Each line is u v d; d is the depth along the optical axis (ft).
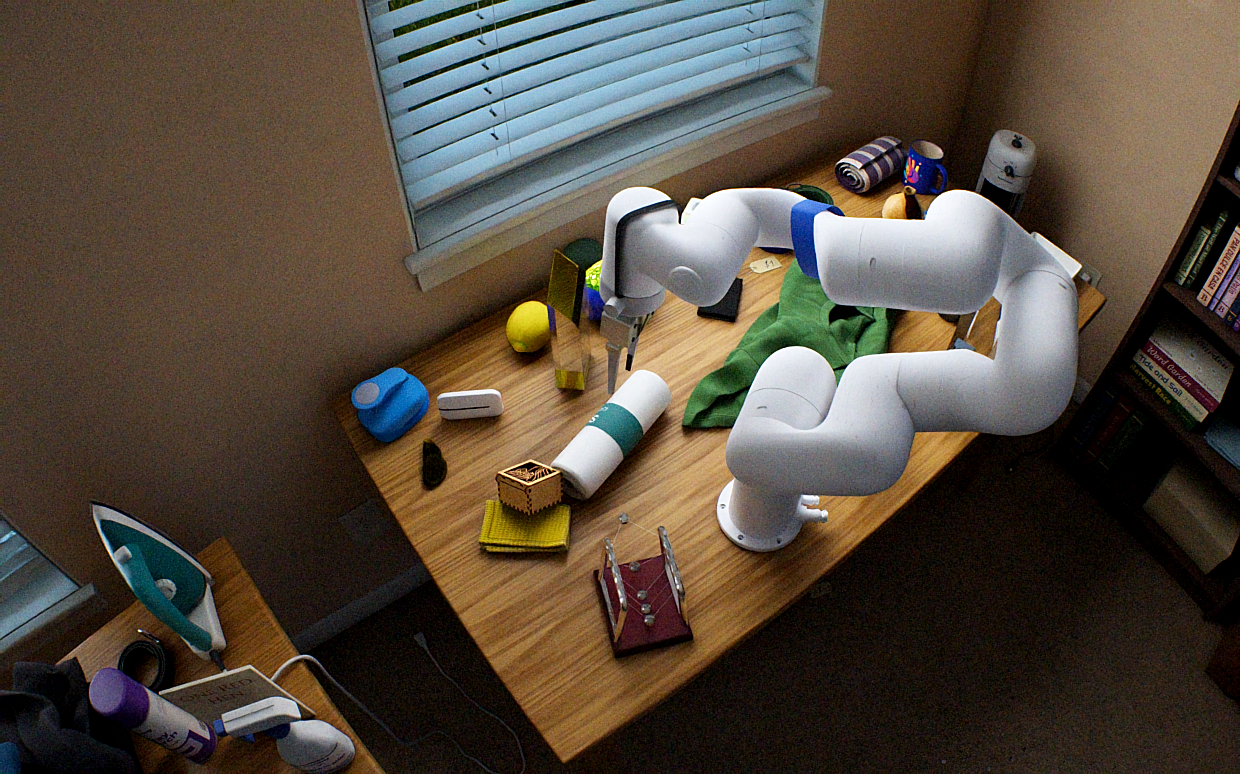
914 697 5.105
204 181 2.736
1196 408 4.738
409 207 3.573
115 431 3.160
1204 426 4.893
